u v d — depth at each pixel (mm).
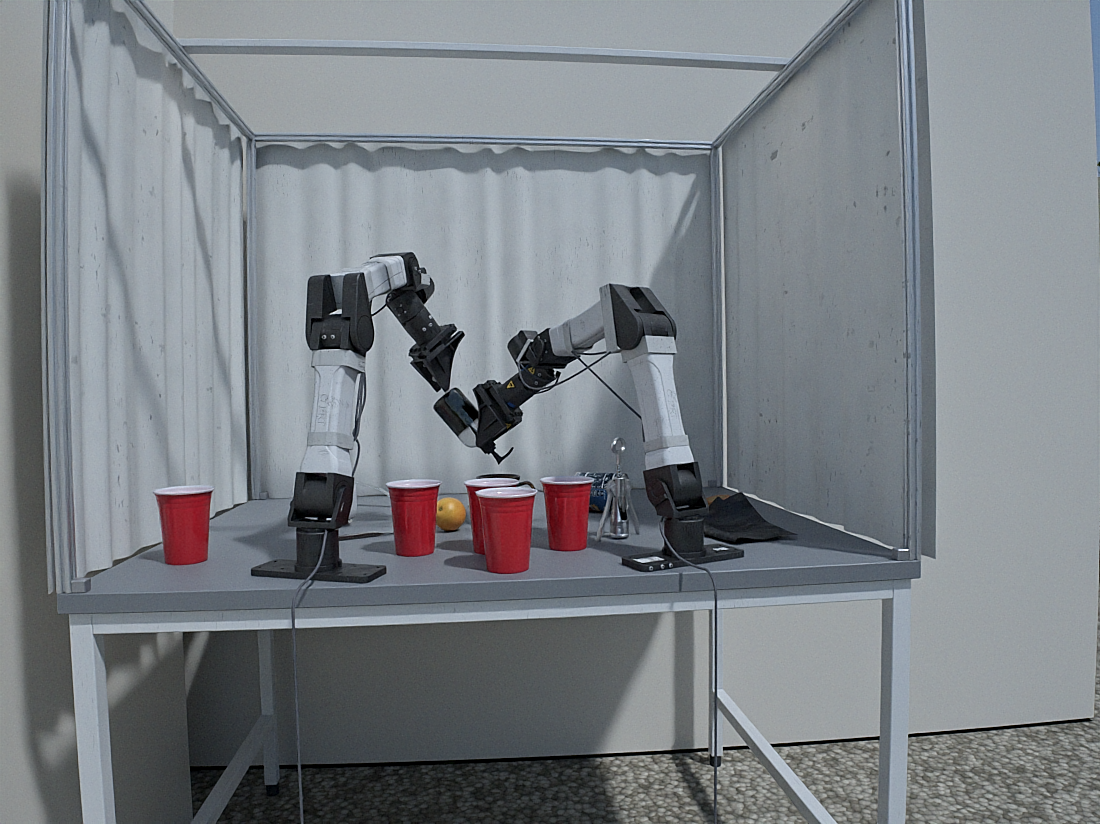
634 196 1999
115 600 975
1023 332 2129
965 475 2125
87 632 980
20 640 1122
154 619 990
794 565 1093
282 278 1893
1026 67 2115
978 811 1727
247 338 1982
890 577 1100
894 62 1167
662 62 1499
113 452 1178
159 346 1341
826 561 1113
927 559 2122
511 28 2012
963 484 2125
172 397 1409
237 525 1495
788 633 2098
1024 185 2121
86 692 981
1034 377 2134
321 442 1085
